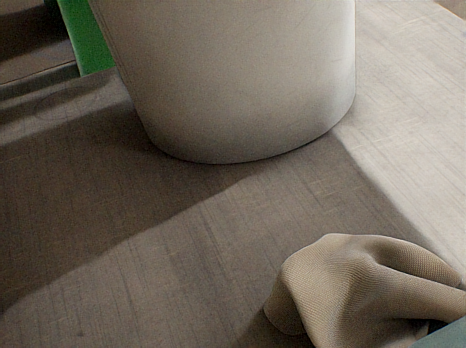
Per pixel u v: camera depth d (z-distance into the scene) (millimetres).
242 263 547
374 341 456
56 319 538
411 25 793
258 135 630
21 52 1248
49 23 1329
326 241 492
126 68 637
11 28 1346
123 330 516
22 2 1445
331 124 660
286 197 599
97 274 569
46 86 1128
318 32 601
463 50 730
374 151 626
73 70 1154
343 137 651
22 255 607
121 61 636
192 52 582
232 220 589
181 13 562
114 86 817
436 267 478
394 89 698
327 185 601
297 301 456
